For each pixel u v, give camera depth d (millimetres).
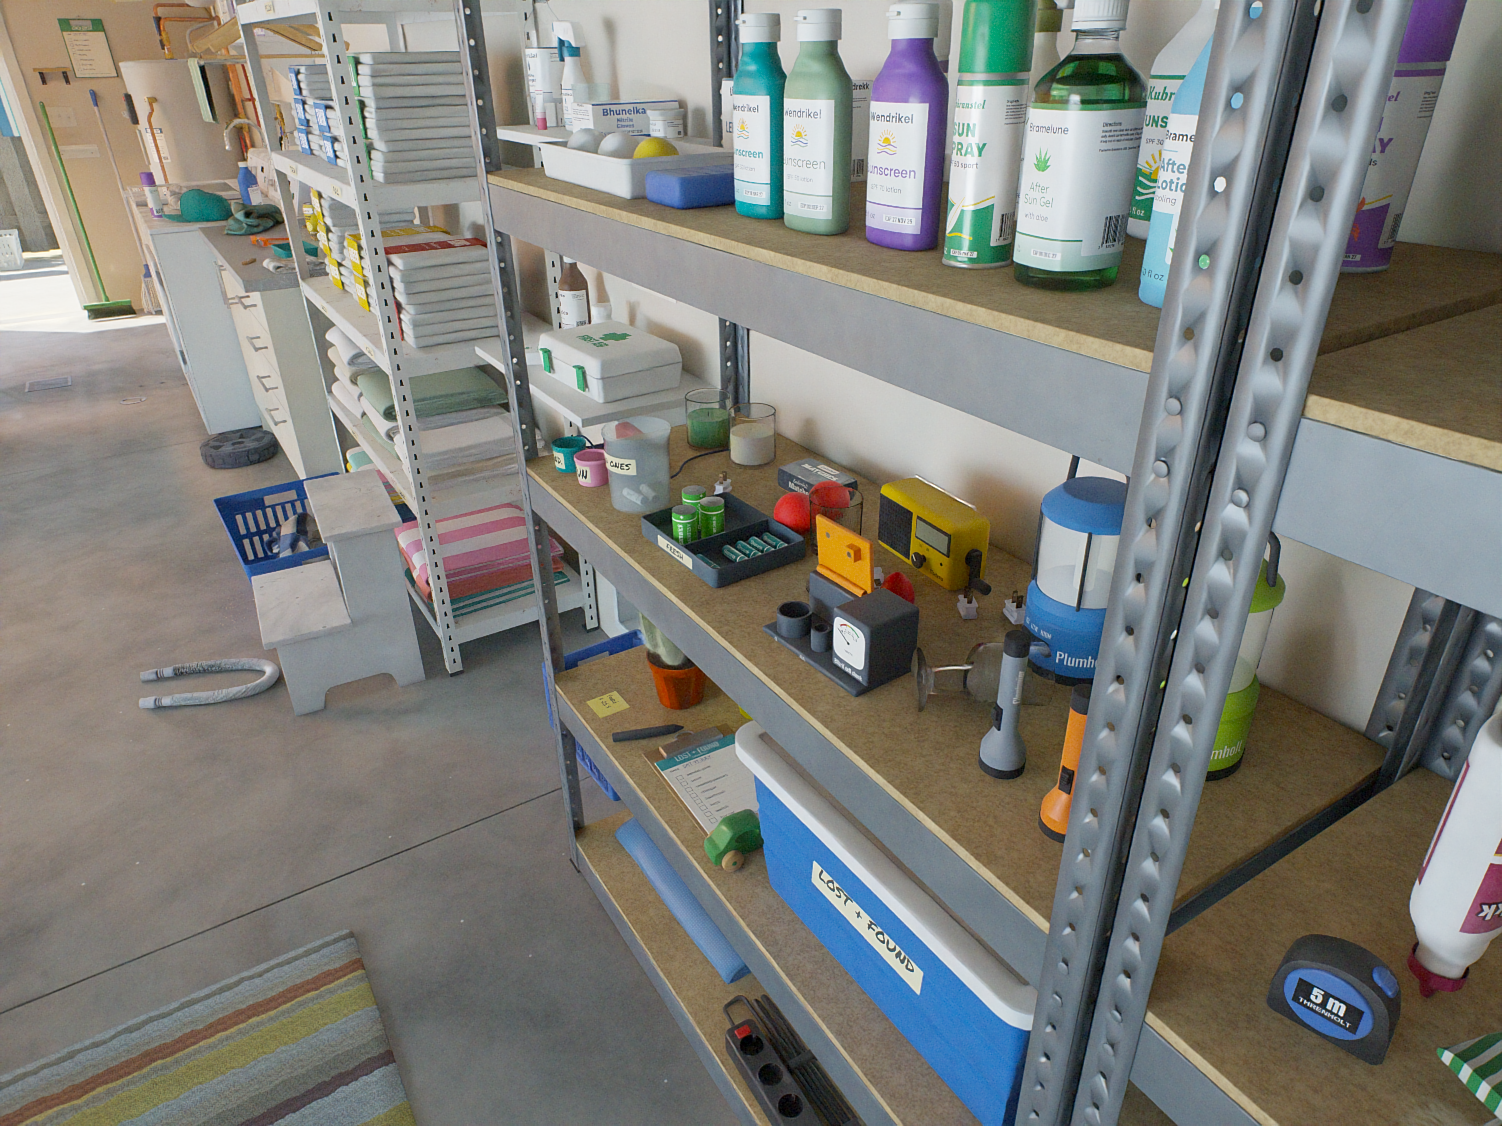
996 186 736
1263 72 461
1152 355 554
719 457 1652
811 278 808
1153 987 716
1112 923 701
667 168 1157
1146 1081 719
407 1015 1762
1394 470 459
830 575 1133
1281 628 1020
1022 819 871
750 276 886
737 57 1561
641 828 2009
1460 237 796
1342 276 713
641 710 1760
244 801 2275
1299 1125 626
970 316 667
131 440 4426
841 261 804
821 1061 1224
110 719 2568
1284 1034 682
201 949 1903
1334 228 452
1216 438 548
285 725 2528
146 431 4529
